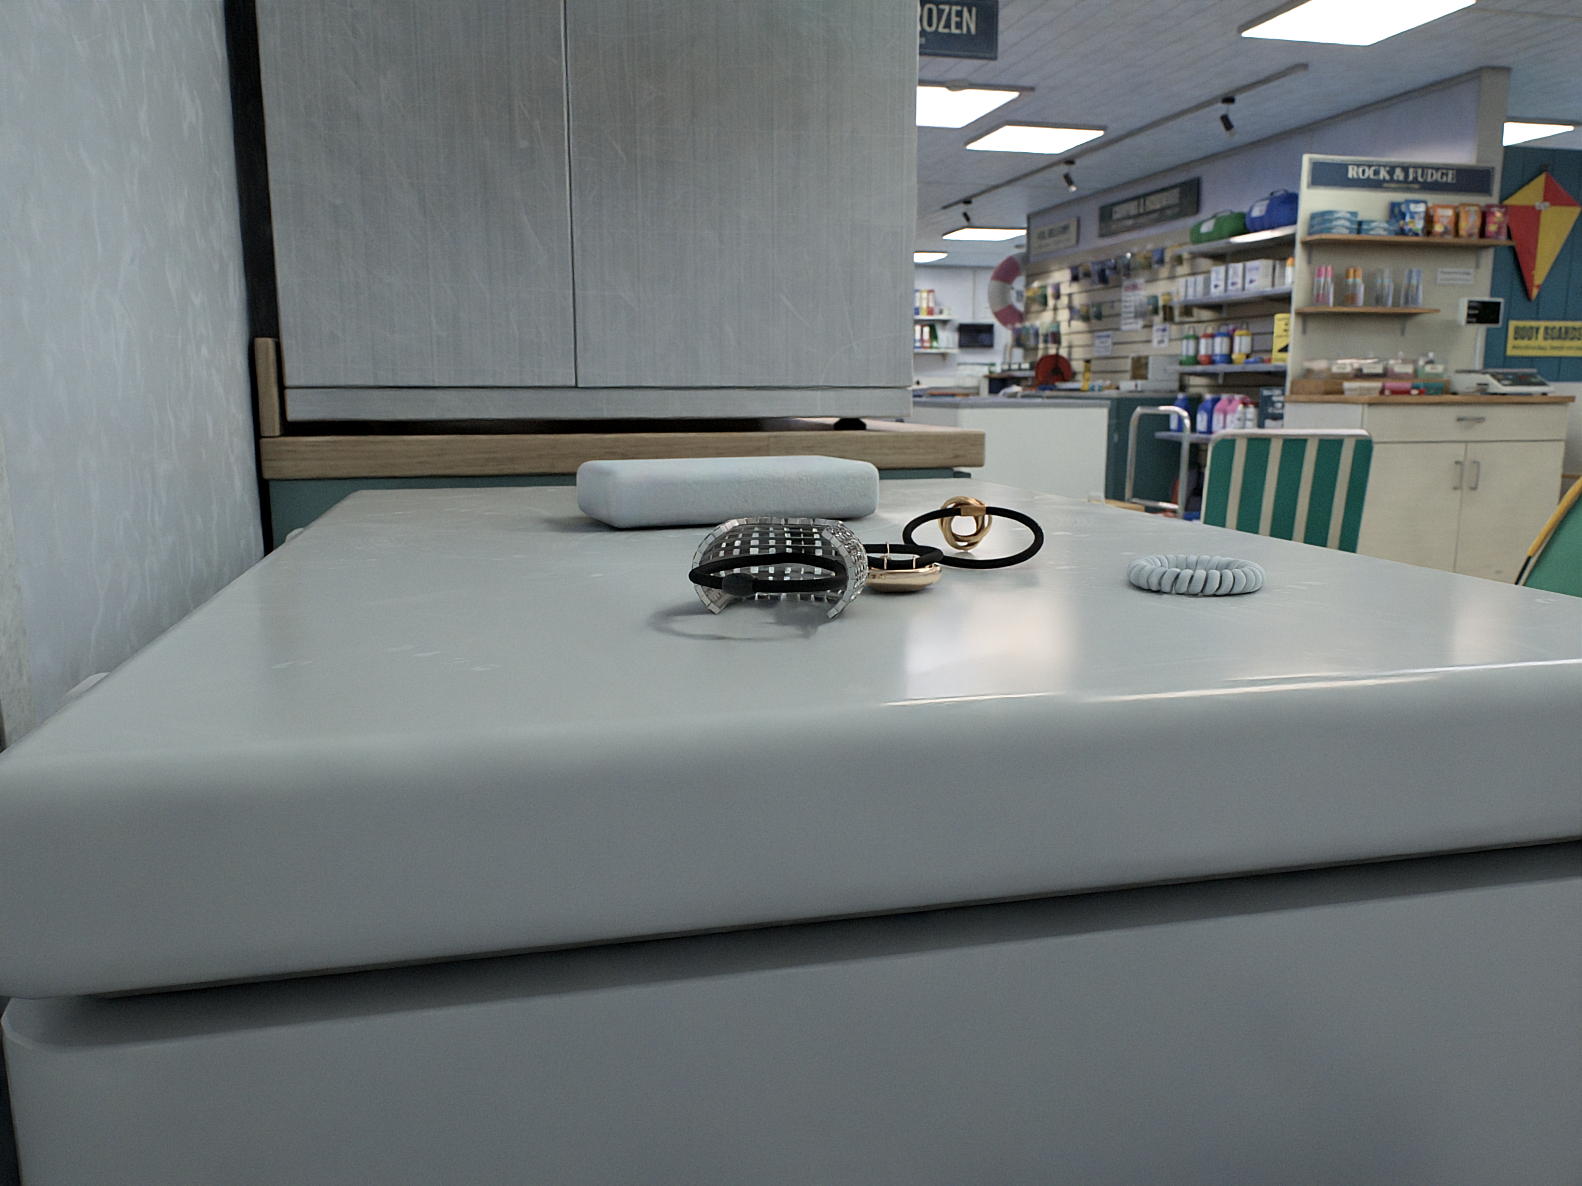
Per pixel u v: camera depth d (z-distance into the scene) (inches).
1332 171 206.21
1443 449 197.30
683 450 42.30
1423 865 14.71
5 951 10.36
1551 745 13.92
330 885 10.89
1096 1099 13.26
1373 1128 14.26
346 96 38.27
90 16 24.51
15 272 20.07
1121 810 12.71
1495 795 13.85
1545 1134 14.93
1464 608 17.59
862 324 43.45
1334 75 217.52
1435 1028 14.23
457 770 11.07
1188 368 283.04
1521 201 217.87
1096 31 190.43
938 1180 12.95
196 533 31.23
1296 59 206.84
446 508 32.09
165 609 28.08
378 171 38.85
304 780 10.77
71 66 23.25
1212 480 126.00
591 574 20.82
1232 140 275.09
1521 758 13.85
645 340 41.74
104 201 24.90
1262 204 257.43
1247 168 279.75
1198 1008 13.37
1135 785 12.70
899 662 14.18
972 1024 12.72
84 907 10.43
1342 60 207.50
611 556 23.02
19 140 20.49
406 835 10.98
